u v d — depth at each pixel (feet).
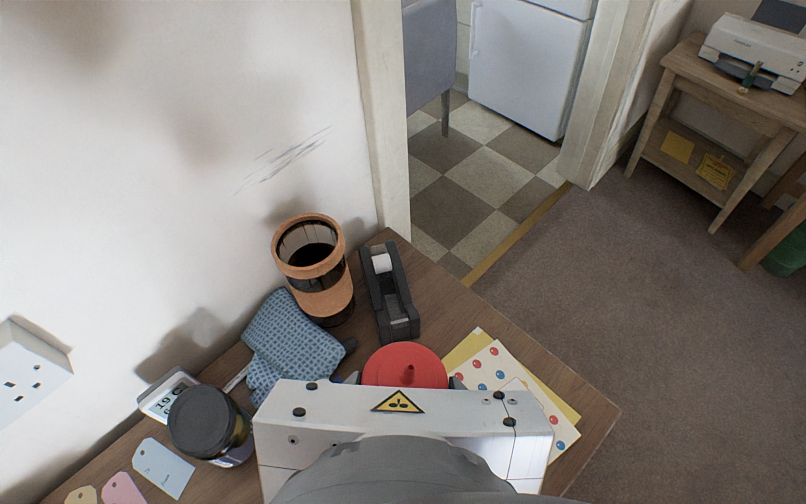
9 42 0.683
